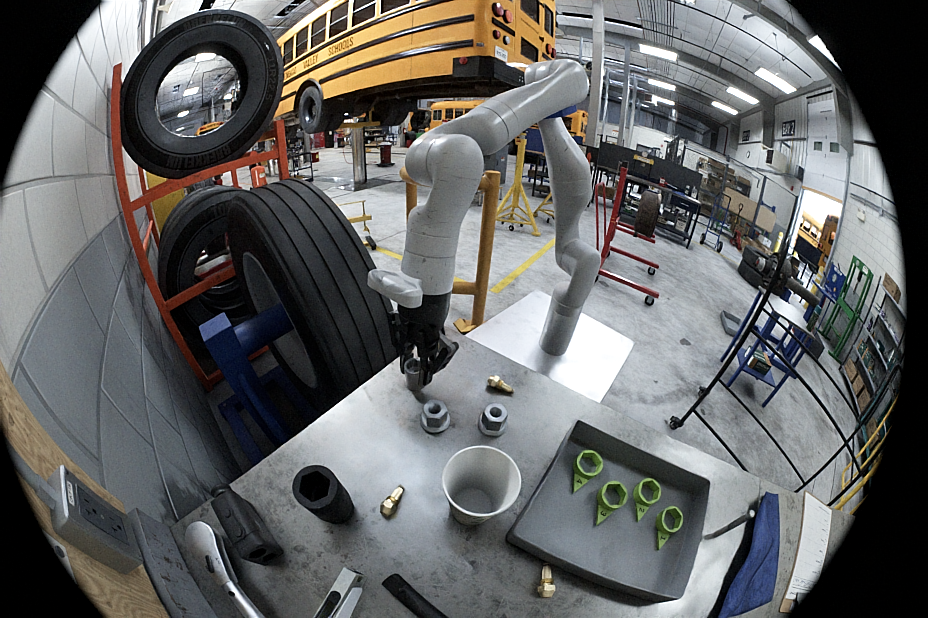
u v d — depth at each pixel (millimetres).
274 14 5605
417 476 351
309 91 4077
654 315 2223
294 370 1185
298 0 5158
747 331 808
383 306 800
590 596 193
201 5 2590
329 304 675
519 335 865
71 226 205
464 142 285
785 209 3968
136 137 612
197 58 3884
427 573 240
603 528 269
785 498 167
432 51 2505
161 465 336
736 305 2466
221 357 794
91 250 326
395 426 417
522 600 205
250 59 907
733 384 1470
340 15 3770
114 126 426
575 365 761
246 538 195
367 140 17260
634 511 279
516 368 524
